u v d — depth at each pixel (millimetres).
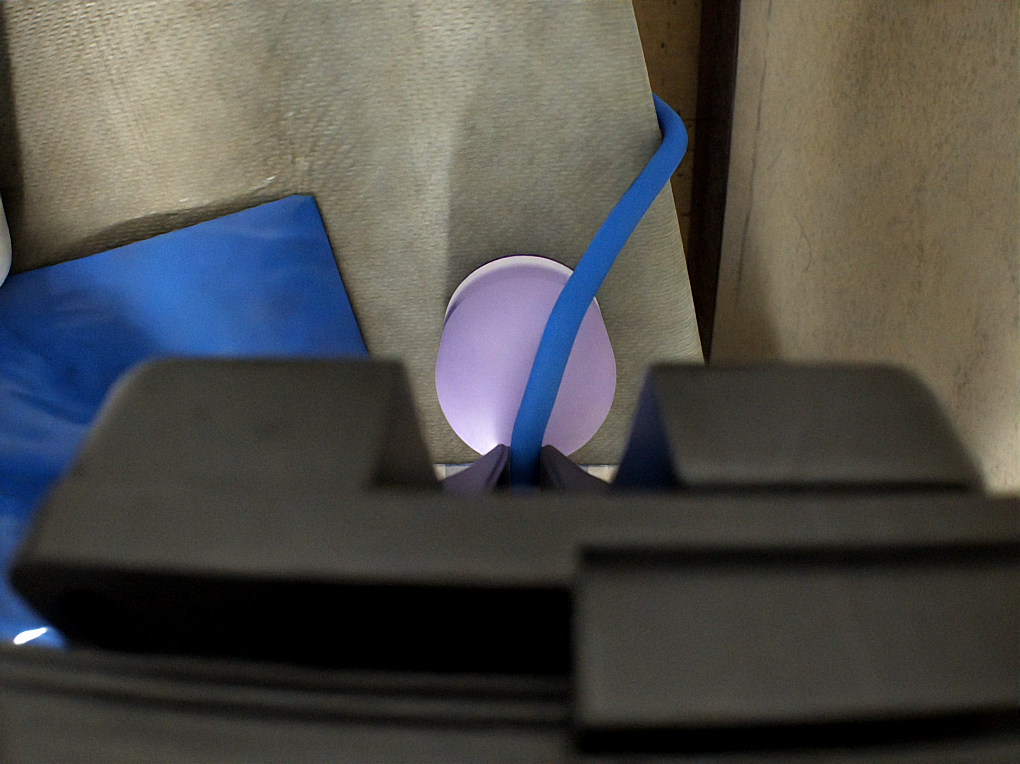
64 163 168
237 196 175
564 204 178
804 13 656
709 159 1038
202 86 159
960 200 440
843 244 626
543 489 135
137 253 176
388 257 185
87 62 155
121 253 176
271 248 177
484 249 184
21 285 184
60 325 191
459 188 175
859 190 585
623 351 202
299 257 179
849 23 567
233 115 164
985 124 404
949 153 447
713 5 927
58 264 180
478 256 185
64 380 202
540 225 181
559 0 151
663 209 183
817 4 624
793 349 769
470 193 176
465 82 161
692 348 207
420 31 154
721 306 1047
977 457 440
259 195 175
